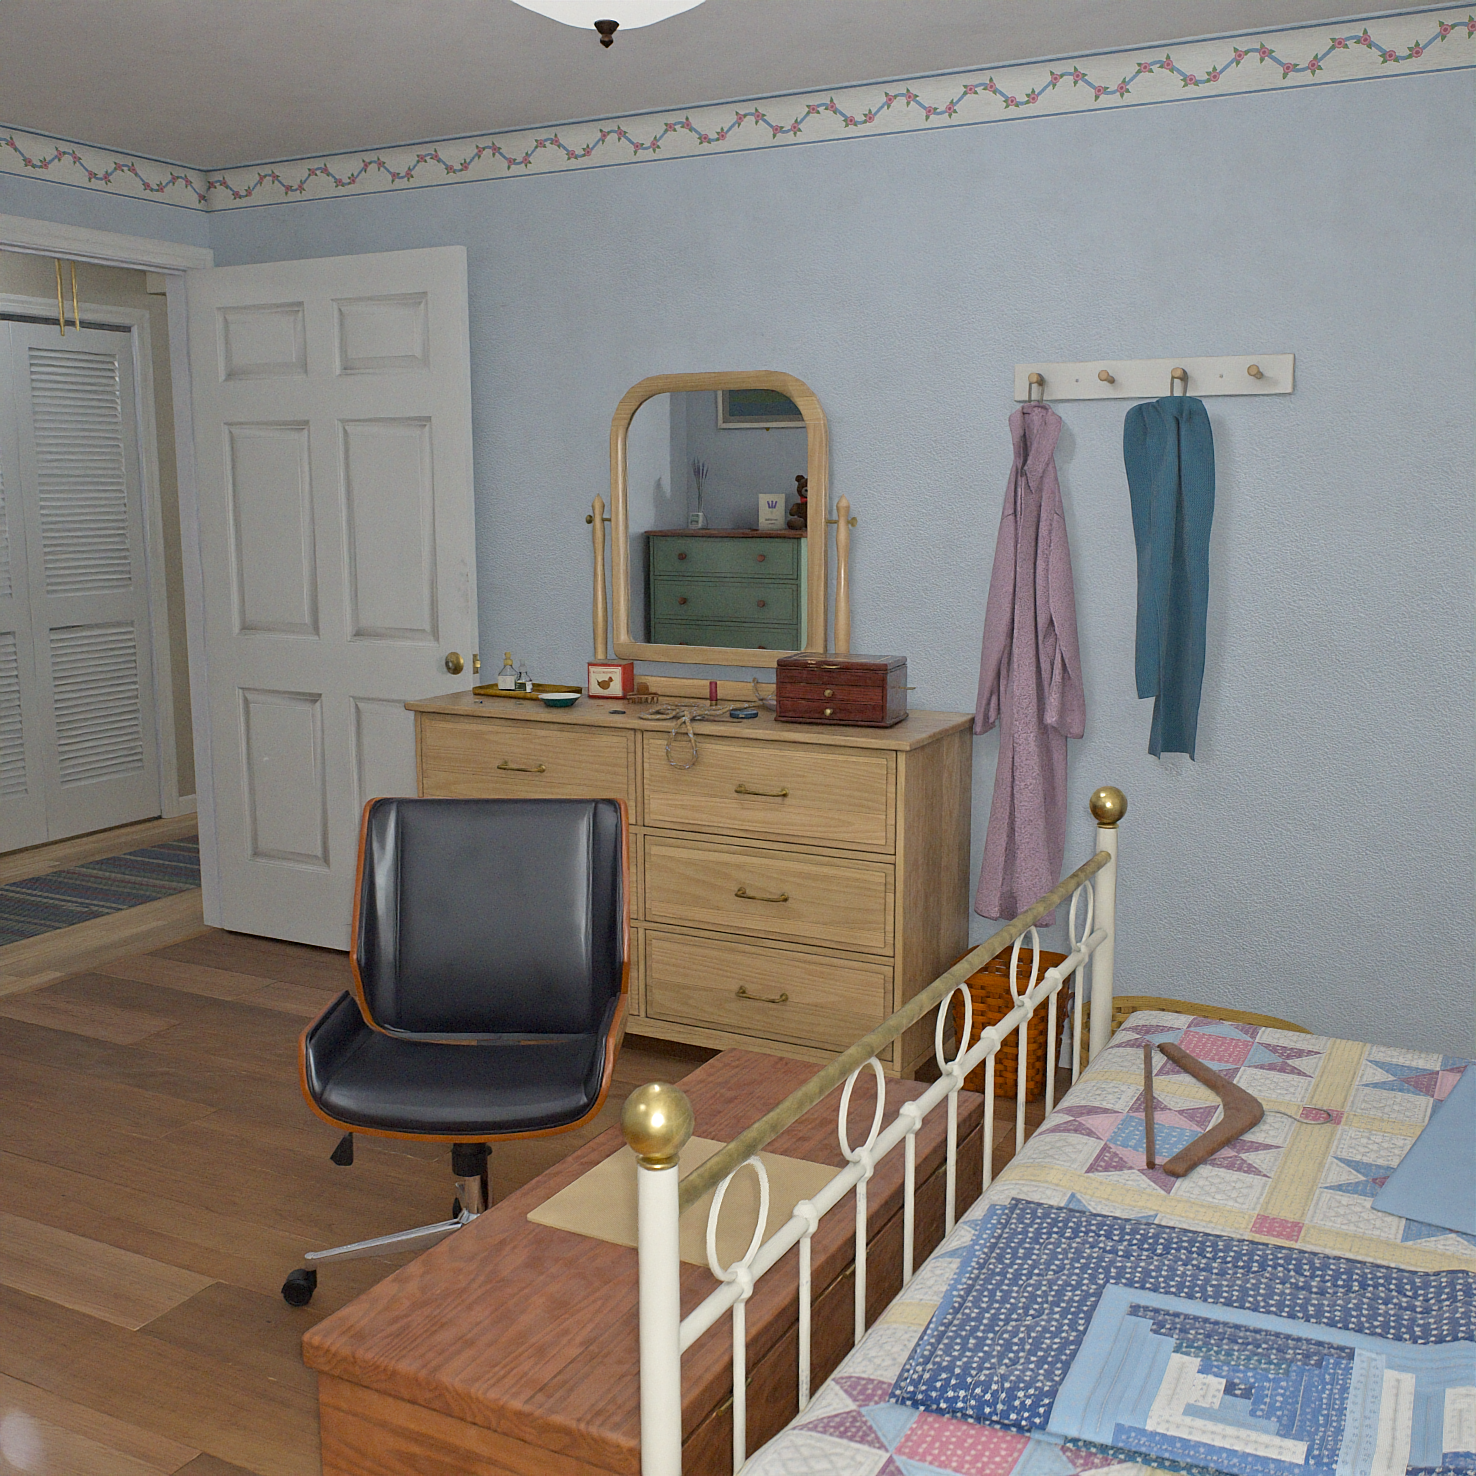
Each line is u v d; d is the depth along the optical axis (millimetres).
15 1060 3907
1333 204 3286
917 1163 2187
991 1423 1357
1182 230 3435
